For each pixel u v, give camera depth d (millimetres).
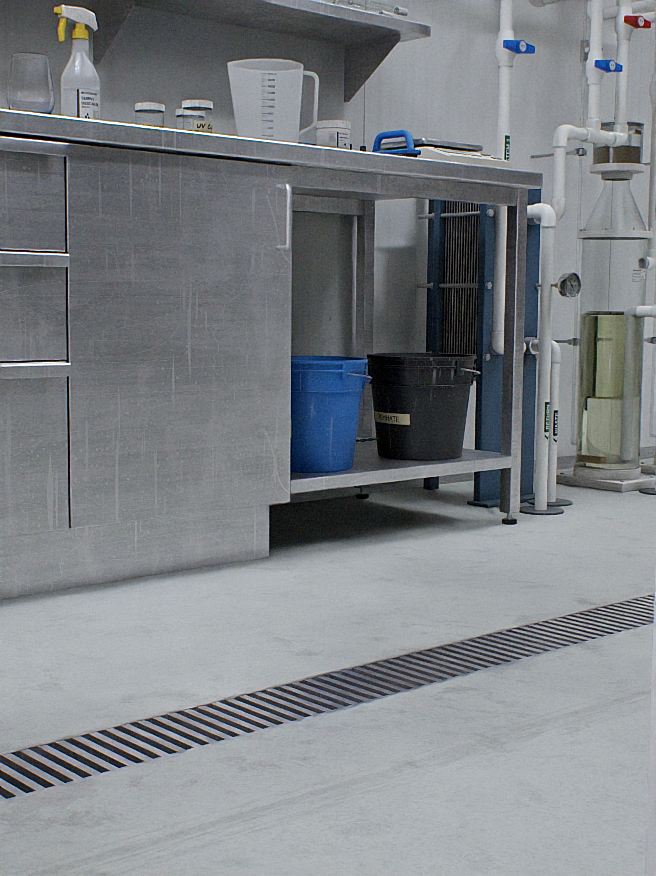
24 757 1623
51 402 2403
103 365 2471
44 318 2379
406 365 3151
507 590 2568
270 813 1437
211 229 2613
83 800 1470
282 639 2178
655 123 4016
